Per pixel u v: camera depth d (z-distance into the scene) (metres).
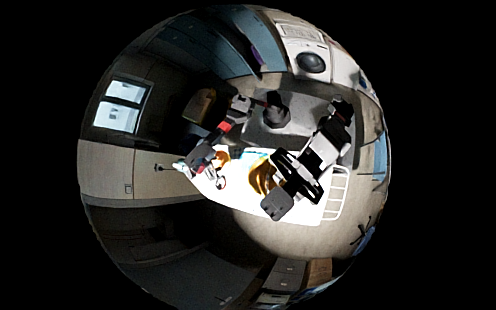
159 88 1.978
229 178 0.775
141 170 0.807
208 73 2.352
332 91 1.066
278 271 0.935
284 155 0.255
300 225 1.228
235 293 0.677
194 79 2.607
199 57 1.296
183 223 2.288
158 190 0.969
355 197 0.845
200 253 1.420
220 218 1.824
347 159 0.524
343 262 0.514
